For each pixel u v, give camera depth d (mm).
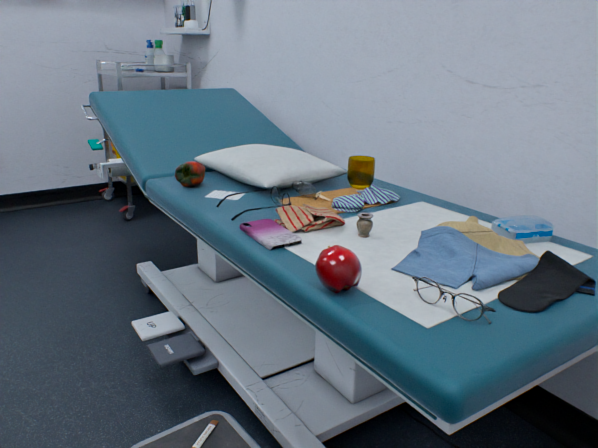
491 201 1366
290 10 2007
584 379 1226
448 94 1429
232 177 1502
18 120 2861
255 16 2237
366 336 733
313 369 1384
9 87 2793
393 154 1651
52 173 3037
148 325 1506
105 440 1255
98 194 3218
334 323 791
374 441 1269
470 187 1417
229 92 2260
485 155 1359
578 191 1165
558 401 1283
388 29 1582
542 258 928
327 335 810
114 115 1855
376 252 1009
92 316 1827
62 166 3057
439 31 1420
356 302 809
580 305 814
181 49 3002
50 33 2830
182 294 1770
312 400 1262
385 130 1665
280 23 2081
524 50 1220
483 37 1307
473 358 667
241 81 2441
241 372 1349
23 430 1282
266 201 1334
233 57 2471
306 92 2005
